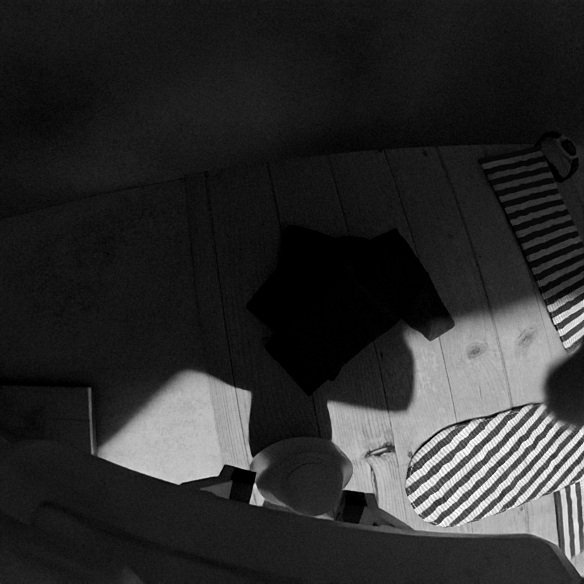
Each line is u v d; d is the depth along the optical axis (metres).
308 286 0.296
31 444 0.117
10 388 0.270
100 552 0.083
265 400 0.286
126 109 0.329
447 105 0.422
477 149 0.359
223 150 0.453
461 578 0.092
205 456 0.273
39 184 0.399
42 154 0.340
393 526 0.137
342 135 0.413
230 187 0.335
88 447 0.261
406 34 0.281
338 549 0.106
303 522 0.119
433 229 0.331
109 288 0.307
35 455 0.113
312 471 0.149
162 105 0.351
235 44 0.308
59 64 0.248
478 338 0.304
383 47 0.295
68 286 0.306
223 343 0.297
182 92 0.348
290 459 0.171
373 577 0.093
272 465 0.174
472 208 0.339
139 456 0.271
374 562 0.100
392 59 0.308
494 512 0.259
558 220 0.336
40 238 0.318
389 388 0.291
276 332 0.301
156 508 0.109
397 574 0.094
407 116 0.405
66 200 0.429
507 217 0.336
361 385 0.292
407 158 0.351
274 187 0.336
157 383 0.287
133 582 0.064
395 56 0.305
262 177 0.339
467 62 0.353
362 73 0.326
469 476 0.268
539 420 0.281
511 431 0.278
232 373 0.291
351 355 0.285
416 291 0.288
